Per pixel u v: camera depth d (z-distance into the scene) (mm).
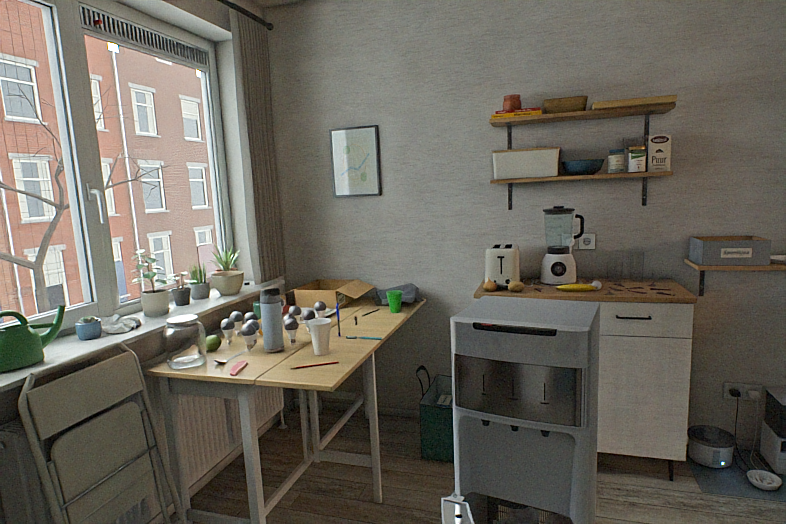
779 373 2374
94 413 1598
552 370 1097
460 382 1212
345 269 2973
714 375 2461
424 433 2492
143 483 1761
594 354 1207
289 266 3084
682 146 2341
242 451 2673
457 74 2595
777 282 2315
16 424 1483
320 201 2949
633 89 2364
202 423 2198
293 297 3112
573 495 1145
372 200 2850
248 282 2763
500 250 2373
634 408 2186
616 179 2450
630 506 2080
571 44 2412
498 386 1159
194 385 1832
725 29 2216
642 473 2308
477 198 2669
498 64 2527
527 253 2638
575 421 1097
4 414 1509
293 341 2057
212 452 2257
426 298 2849
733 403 2456
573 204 2529
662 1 2270
